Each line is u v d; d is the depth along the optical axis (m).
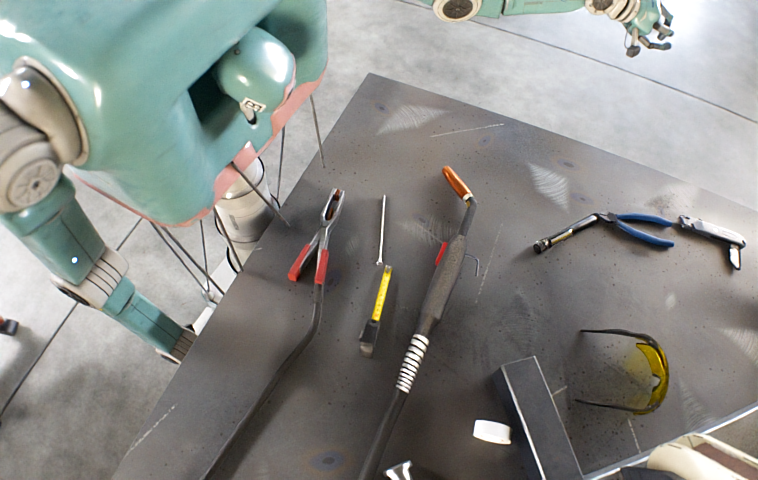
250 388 0.713
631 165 0.961
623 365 0.742
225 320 0.768
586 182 0.934
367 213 0.883
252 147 0.666
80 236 0.562
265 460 0.661
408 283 0.810
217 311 0.776
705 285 0.819
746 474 0.412
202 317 1.453
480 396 0.715
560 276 0.823
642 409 0.664
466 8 0.808
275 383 0.707
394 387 0.719
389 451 0.672
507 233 0.867
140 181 0.498
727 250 0.859
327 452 0.669
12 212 0.423
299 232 0.858
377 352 0.747
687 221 0.878
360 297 0.795
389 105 1.031
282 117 0.705
